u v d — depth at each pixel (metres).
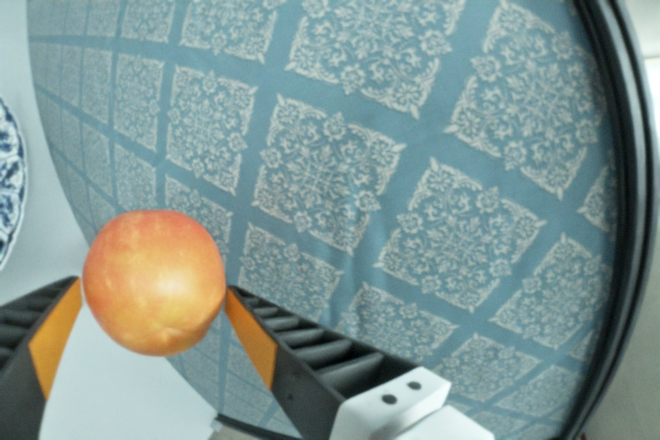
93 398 0.259
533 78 0.086
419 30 0.097
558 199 0.101
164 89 0.158
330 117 0.129
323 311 0.187
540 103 0.089
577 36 0.068
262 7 0.115
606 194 0.088
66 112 0.229
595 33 0.059
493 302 0.136
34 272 0.247
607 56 0.060
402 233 0.141
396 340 0.174
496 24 0.083
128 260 0.094
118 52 0.161
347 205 0.146
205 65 0.140
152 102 0.167
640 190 0.065
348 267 0.162
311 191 0.150
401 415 0.054
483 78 0.096
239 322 0.119
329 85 0.123
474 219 0.123
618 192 0.083
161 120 0.170
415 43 0.101
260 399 0.312
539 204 0.107
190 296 0.107
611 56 0.055
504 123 0.100
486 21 0.084
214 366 0.316
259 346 0.097
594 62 0.069
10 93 0.222
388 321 0.169
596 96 0.075
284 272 0.184
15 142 0.210
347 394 0.079
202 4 0.123
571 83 0.079
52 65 0.213
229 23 0.124
